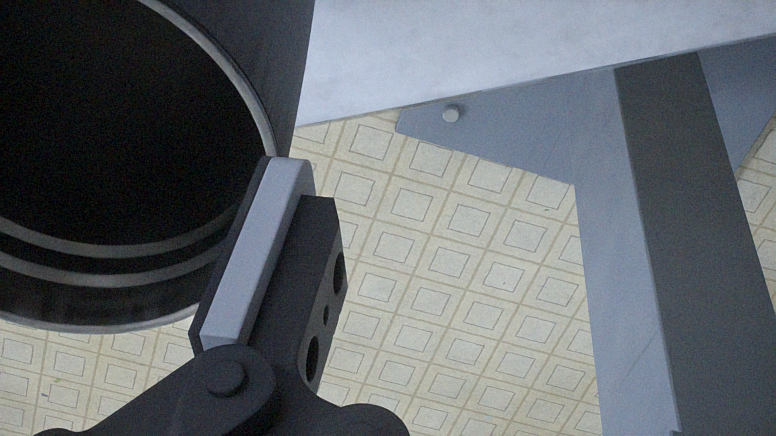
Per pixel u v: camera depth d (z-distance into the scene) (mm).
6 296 237
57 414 1658
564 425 1600
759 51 1179
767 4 365
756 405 744
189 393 135
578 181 1039
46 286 242
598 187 980
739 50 1179
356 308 1478
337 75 393
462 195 1346
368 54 387
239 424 132
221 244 236
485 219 1367
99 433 132
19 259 243
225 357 139
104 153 273
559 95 1229
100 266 247
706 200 912
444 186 1339
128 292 242
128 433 132
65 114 277
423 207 1361
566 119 1132
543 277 1422
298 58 230
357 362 1544
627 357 816
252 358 139
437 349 1518
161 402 135
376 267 1429
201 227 245
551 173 1298
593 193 989
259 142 245
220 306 146
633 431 771
